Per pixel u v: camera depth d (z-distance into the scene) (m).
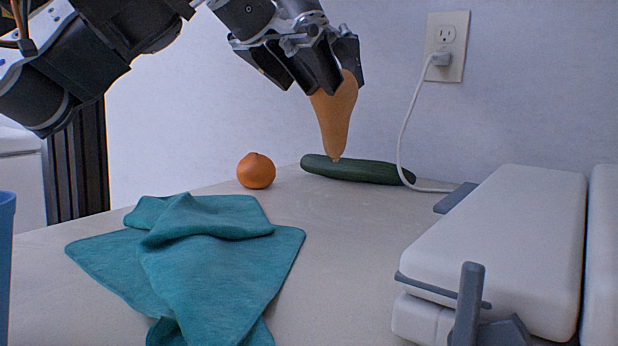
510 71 0.665
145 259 0.359
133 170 1.244
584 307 0.228
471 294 0.229
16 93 0.383
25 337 0.274
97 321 0.294
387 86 0.778
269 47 0.538
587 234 0.330
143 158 1.210
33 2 0.547
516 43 0.654
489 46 0.676
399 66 0.760
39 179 1.372
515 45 0.656
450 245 0.284
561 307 0.227
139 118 1.192
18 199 1.329
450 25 0.698
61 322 0.291
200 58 1.027
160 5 0.414
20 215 1.341
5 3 0.543
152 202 0.494
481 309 0.250
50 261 0.379
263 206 0.559
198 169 1.091
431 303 0.276
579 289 0.243
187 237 0.403
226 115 1.009
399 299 0.281
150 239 0.386
